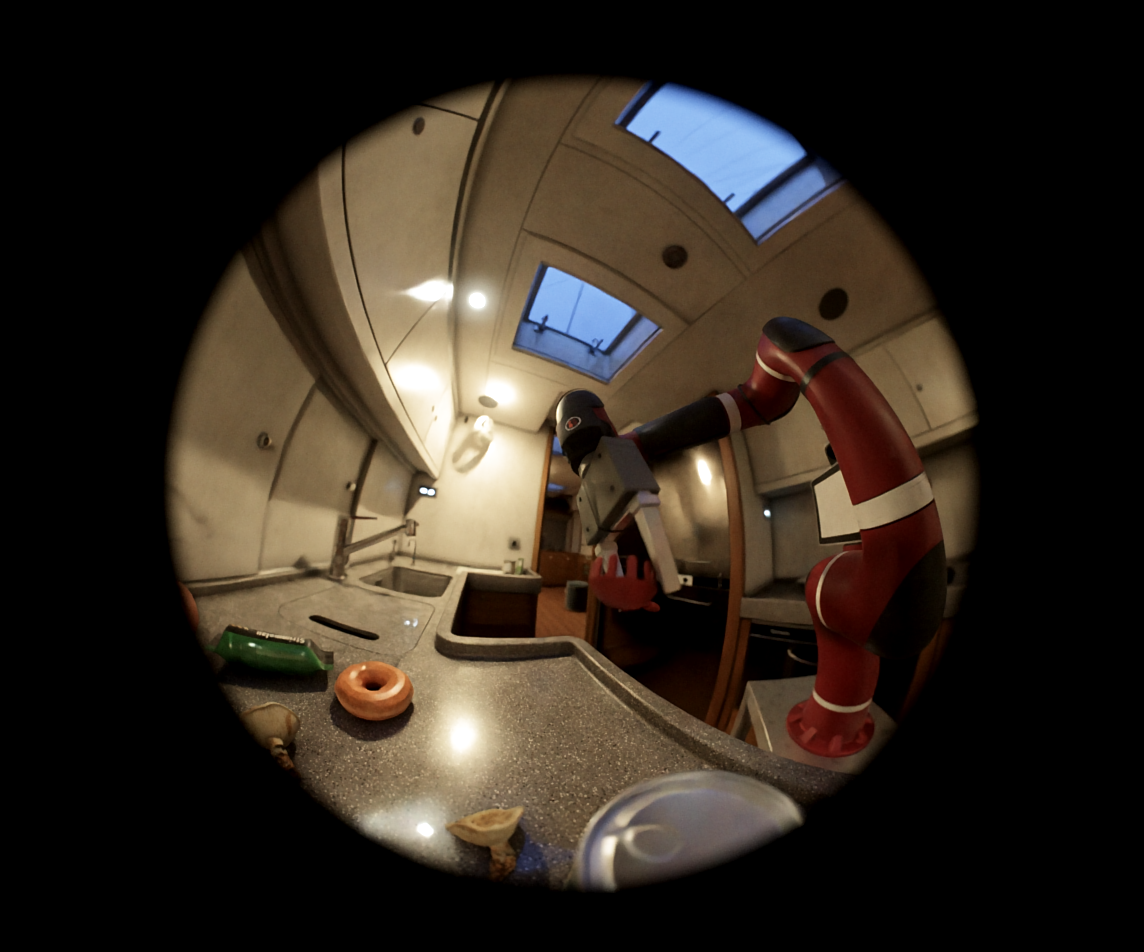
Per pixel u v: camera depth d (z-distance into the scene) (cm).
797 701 15.5
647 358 88.5
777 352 18.2
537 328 100.4
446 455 136.2
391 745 5.8
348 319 18.5
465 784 5.1
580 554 427.6
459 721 13.1
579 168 17.6
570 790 6.4
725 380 90.3
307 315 13.8
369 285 18.4
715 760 6.7
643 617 115.1
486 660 28.9
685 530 105.7
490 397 127.8
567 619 225.4
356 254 10.8
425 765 5.6
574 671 29.5
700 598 85.3
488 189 21.7
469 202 24.5
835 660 10.9
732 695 48.9
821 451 59.5
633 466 20.9
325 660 9.7
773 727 12.7
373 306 22.8
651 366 93.6
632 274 51.1
